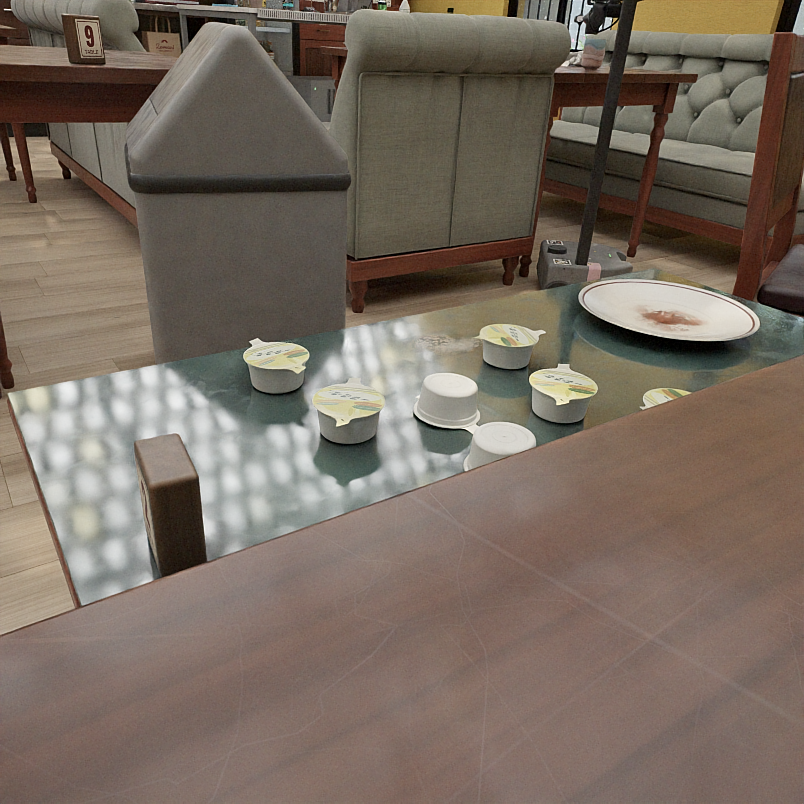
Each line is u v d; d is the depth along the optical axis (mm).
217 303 1278
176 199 1173
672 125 3618
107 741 110
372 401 742
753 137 3293
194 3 5399
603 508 170
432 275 2774
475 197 2406
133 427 744
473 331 1033
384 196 2206
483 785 106
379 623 134
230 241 1235
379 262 2285
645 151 3228
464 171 2338
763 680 127
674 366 957
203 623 132
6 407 1689
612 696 122
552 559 153
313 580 143
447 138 2245
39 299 2320
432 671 124
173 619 132
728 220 2935
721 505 174
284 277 1299
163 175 1147
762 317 1149
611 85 2179
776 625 139
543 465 186
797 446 202
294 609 136
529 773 109
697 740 115
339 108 2077
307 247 1288
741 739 116
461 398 765
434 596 141
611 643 132
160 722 113
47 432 726
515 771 109
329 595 140
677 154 3178
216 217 1208
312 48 6070
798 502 177
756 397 229
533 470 184
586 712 119
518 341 909
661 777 109
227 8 4400
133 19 2336
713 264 3109
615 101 2198
